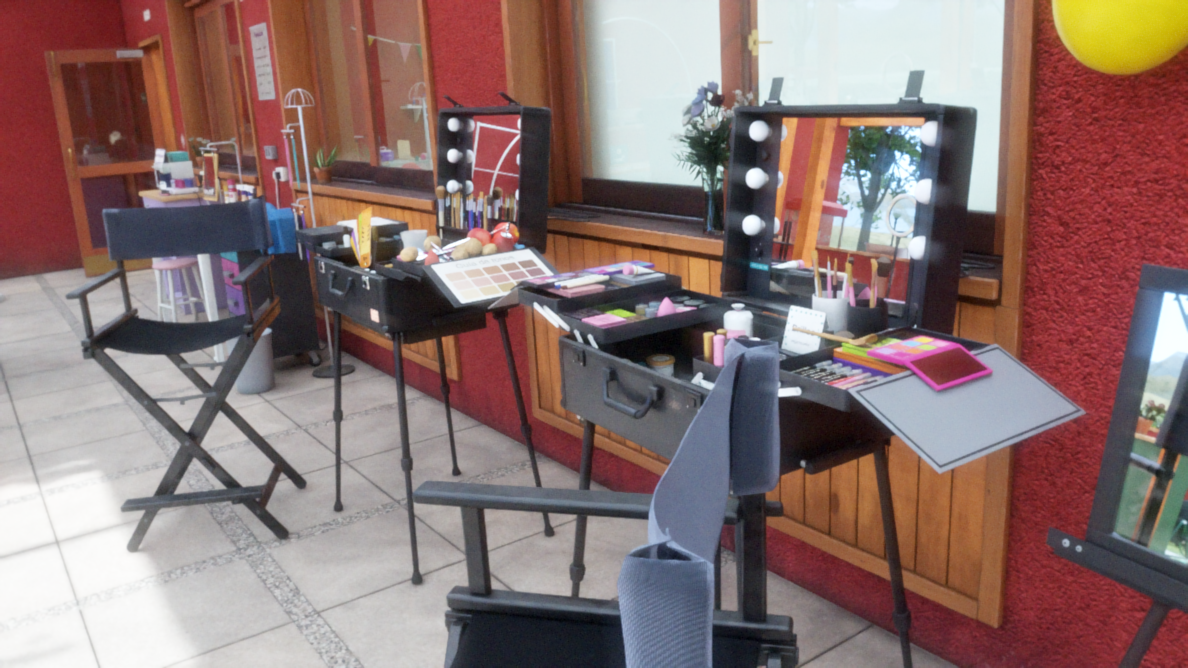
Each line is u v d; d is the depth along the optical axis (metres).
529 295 2.122
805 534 2.591
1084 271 1.833
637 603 0.626
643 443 1.775
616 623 1.225
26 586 2.916
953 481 2.168
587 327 1.930
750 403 1.082
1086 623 1.971
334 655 2.473
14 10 8.515
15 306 7.474
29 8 8.583
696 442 0.885
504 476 3.587
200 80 7.632
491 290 2.417
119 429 4.363
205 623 2.659
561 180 3.545
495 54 3.483
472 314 2.791
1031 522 2.036
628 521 3.157
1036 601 2.061
